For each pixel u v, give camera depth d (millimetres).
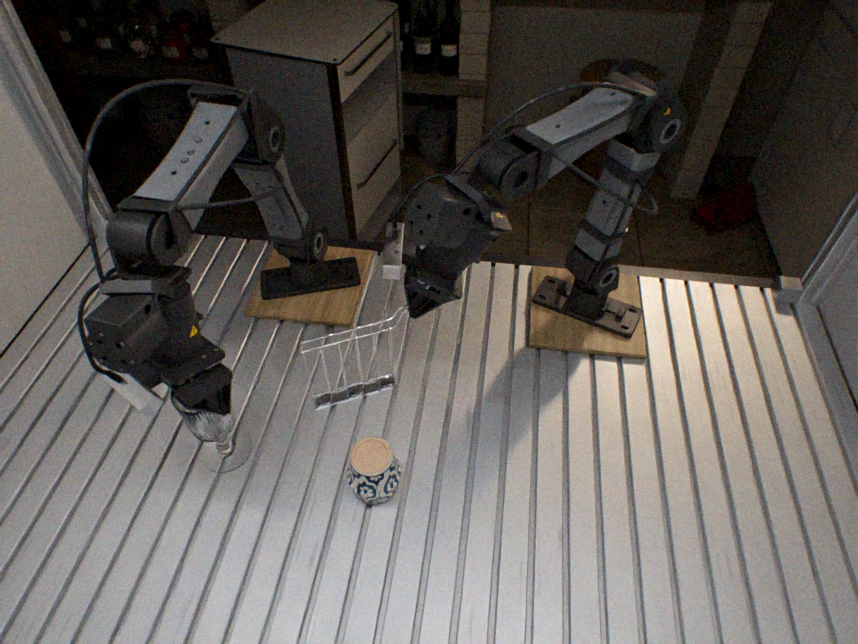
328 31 1852
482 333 1105
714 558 829
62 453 946
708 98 2350
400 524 877
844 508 875
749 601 802
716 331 1103
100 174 2867
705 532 854
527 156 731
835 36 2074
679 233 2544
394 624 776
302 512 891
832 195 2004
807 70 2244
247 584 823
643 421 976
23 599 808
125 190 2780
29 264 1126
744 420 983
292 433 968
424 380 1050
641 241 2511
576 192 2740
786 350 1072
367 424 977
